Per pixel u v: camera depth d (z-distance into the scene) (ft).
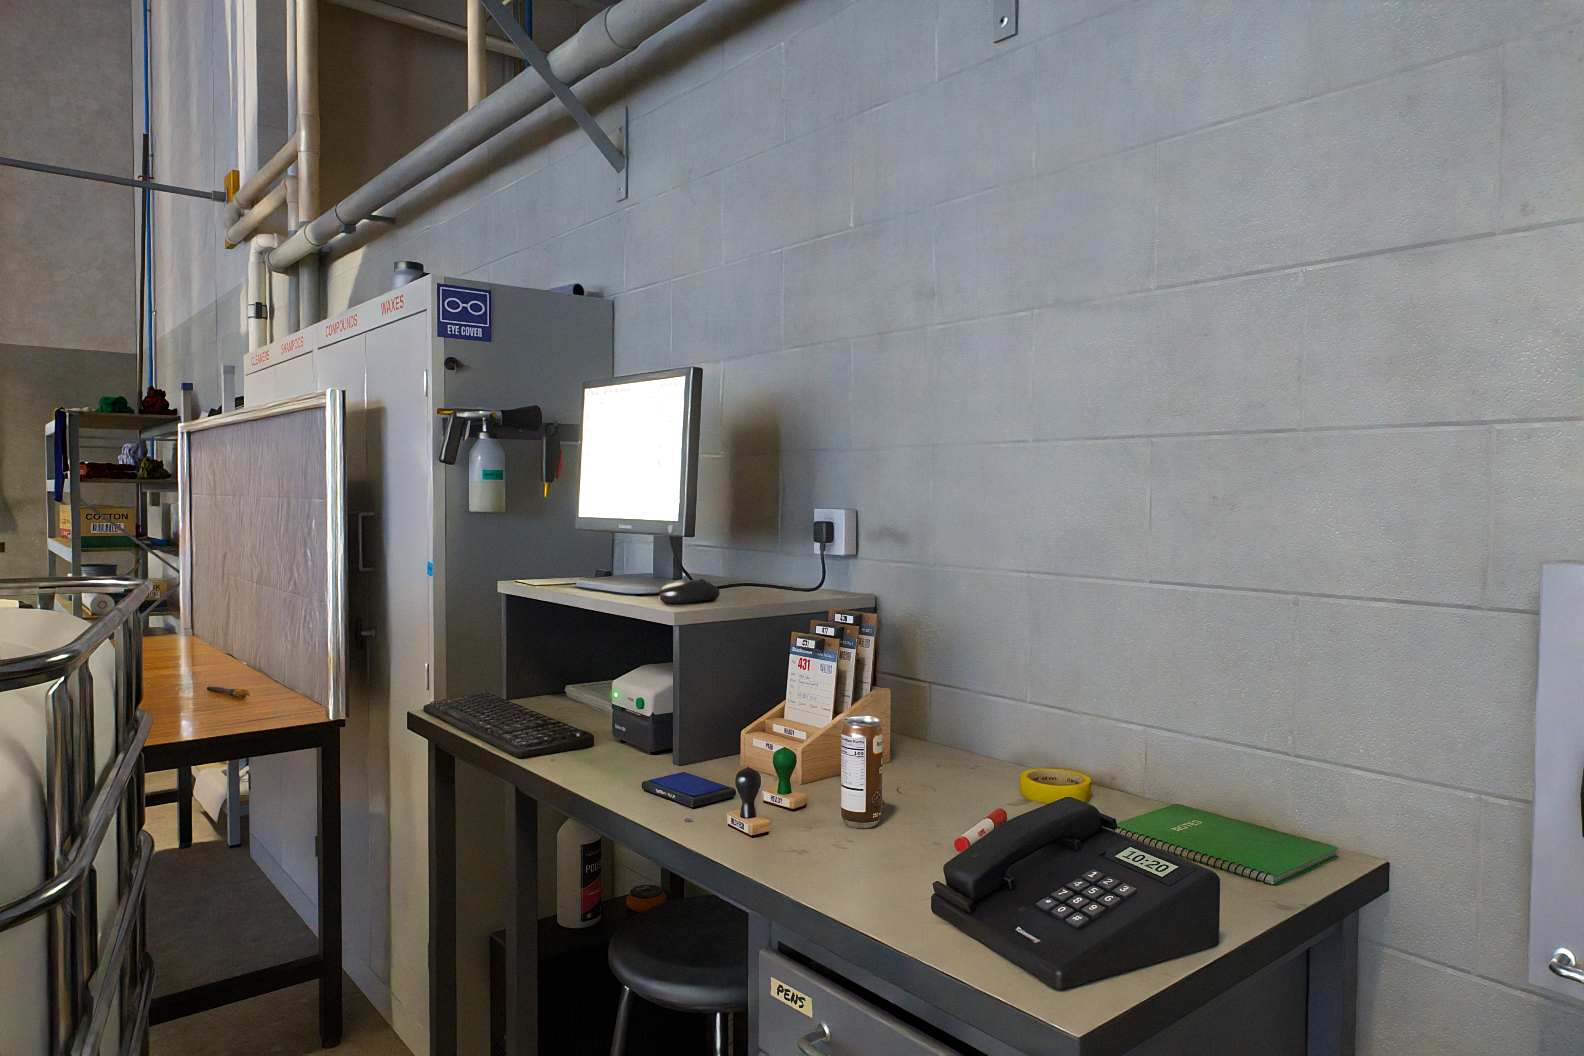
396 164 10.299
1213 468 4.432
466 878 7.709
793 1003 3.555
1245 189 4.302
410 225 11.917
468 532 7.633
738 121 7.011
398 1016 8.218
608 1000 6.239
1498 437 3.618
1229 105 4.350
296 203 14.827
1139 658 4.725
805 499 6.538
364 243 13.212
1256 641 4.301
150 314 26.131
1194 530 4.504
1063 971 2.850
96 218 28.057
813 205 6.429
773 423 6.777
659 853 4.140
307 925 10.295
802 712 5.191
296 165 17.064
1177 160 4.535
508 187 9.859
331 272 14.355
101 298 28.188
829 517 6.179
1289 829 4.210
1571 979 3.126
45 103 27.261
